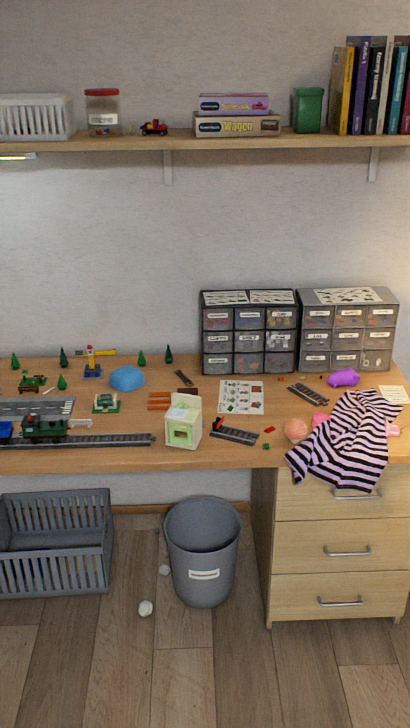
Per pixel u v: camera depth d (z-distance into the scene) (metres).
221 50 1.617
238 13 1.576
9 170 1.751
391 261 1.931
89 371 1.892
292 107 1.694
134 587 2.086
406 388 1.831
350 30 1.604
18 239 1.853
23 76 1.631
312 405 1.752
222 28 1.592
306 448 1.534
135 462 1.524
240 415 1.709
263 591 1.989
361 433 1.587
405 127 1.541
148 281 1.936
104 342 2.039
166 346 2.055
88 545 2.253
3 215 1.815
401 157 1.772
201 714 1.693
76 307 1.972
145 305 1.977
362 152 1.761
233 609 2.003
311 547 1.732
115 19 1.573
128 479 2.337
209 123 1.513
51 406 1.754
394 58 1.487
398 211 1.851
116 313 1.987
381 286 1.933
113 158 1.745
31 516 2.395
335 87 1.576
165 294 1.960
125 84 1.650
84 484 2.341
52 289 1.938
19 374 1.930
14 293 1.940
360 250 1.909
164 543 2.267
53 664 1.832
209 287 1.953
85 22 1.574
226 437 1.605
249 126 1.524
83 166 1.753
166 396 1.801
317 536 1.711
